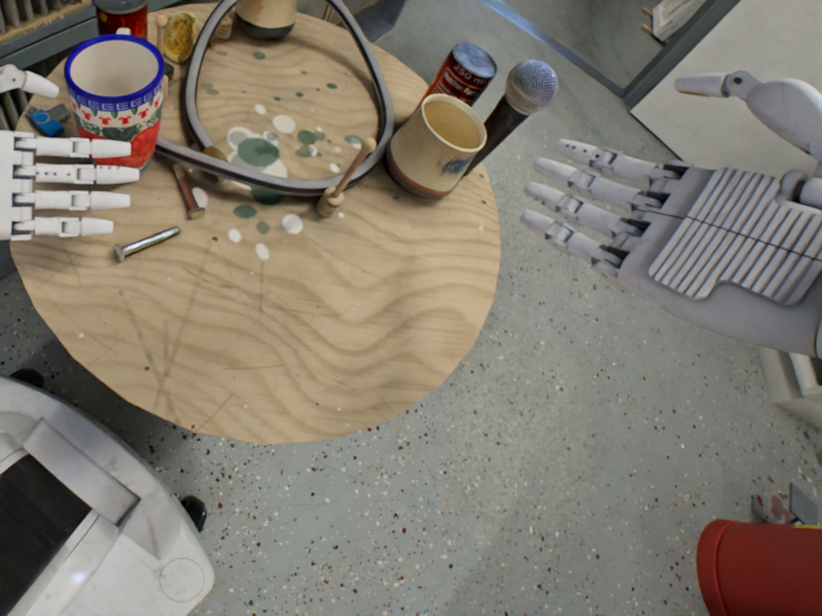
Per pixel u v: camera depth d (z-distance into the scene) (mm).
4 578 231
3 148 280
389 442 797
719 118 1112
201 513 628
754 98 101
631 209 155
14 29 752
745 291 82
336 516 699
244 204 392
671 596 418
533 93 294
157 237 360
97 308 328
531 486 665
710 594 384
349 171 332
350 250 358
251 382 288
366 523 681
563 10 2163
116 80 386
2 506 325
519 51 1811
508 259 1088
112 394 907
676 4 1967
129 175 315
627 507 573
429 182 357
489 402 823
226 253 360
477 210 378
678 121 1291
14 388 609
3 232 274
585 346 871
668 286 110
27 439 605
